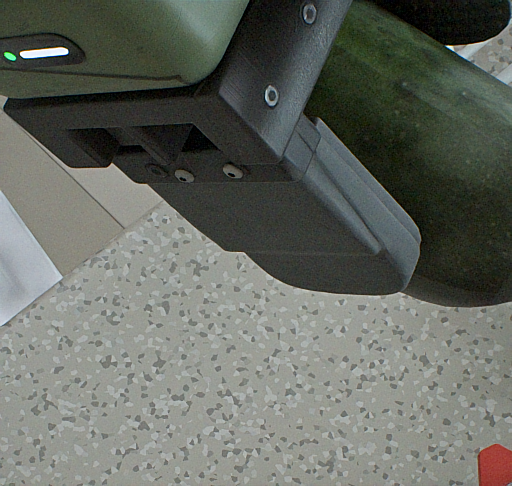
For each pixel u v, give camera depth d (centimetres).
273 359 55.2
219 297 56.0
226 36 24.0
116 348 55.2
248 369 55.0
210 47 23.7
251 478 53.7
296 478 53.7
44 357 55.1
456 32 33.2
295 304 55.9
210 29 23.6
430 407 54.6
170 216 57.0
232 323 55.6
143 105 25.2
